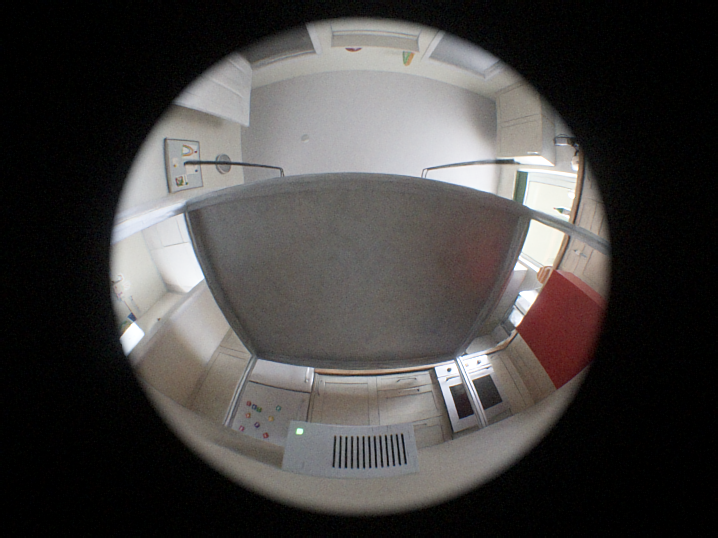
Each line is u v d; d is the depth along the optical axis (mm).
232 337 1378
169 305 2252
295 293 715
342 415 860
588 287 318
